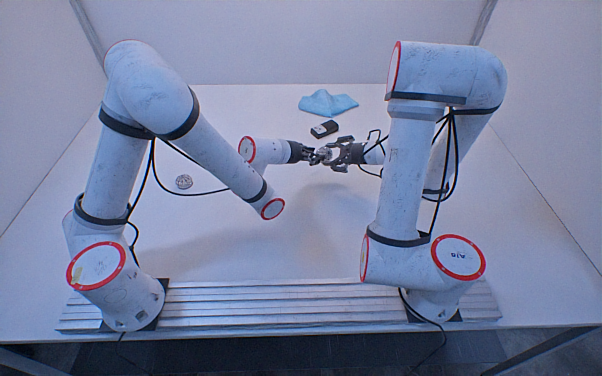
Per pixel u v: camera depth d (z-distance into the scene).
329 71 1.631
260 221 1.052
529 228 1.045
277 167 1.233
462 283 0.650
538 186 1.163
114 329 0.753
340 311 0.809
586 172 0.972
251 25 1.448
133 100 0.519
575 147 1.008
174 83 0.534
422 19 1.453
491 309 0.823
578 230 1.003
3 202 1.011
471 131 0.687
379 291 0.846
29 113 1.116
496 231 1.035
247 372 1.484
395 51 0.622
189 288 0.853
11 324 0.815
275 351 1.340
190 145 0.572
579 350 1.567
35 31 1.148
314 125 1.426
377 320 0.797
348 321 0.795
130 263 0.686
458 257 0.674
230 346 1.352
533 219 1.071
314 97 1.559
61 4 1.281
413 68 0.576
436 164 0.811
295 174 1.208
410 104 0.596
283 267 0.936
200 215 1.066
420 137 0.617
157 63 0.551
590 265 0.953
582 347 1.577
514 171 1.233
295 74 1.637
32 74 1.132
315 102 1.541
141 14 1.398
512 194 1.149
